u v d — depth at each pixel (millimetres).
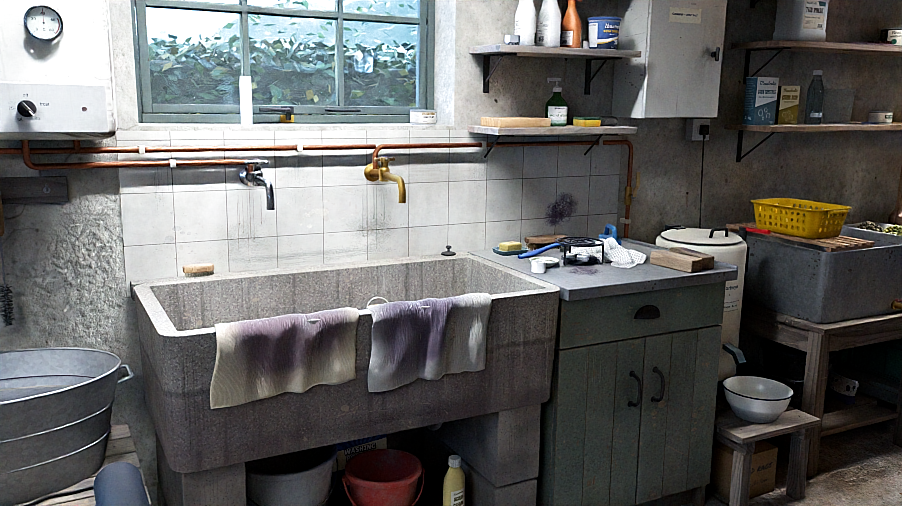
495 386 2241
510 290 2483
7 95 1866
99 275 2280
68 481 1970
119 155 2241
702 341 2635
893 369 3502
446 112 2757
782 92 3226
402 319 2046
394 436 2826
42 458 1901
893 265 3095
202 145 2339
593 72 2946
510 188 2859
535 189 2909
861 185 3762
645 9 2812
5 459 1849
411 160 2658
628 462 2576
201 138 2334
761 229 2981
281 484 2148
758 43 3110
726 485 2865
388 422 2102
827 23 3465
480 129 2658
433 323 2084
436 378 2107
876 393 3510
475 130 2688
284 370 1924
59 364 2187
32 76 1888
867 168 3760
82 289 2266
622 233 3147
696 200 3298
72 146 2191
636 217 3166
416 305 2072
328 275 2494
